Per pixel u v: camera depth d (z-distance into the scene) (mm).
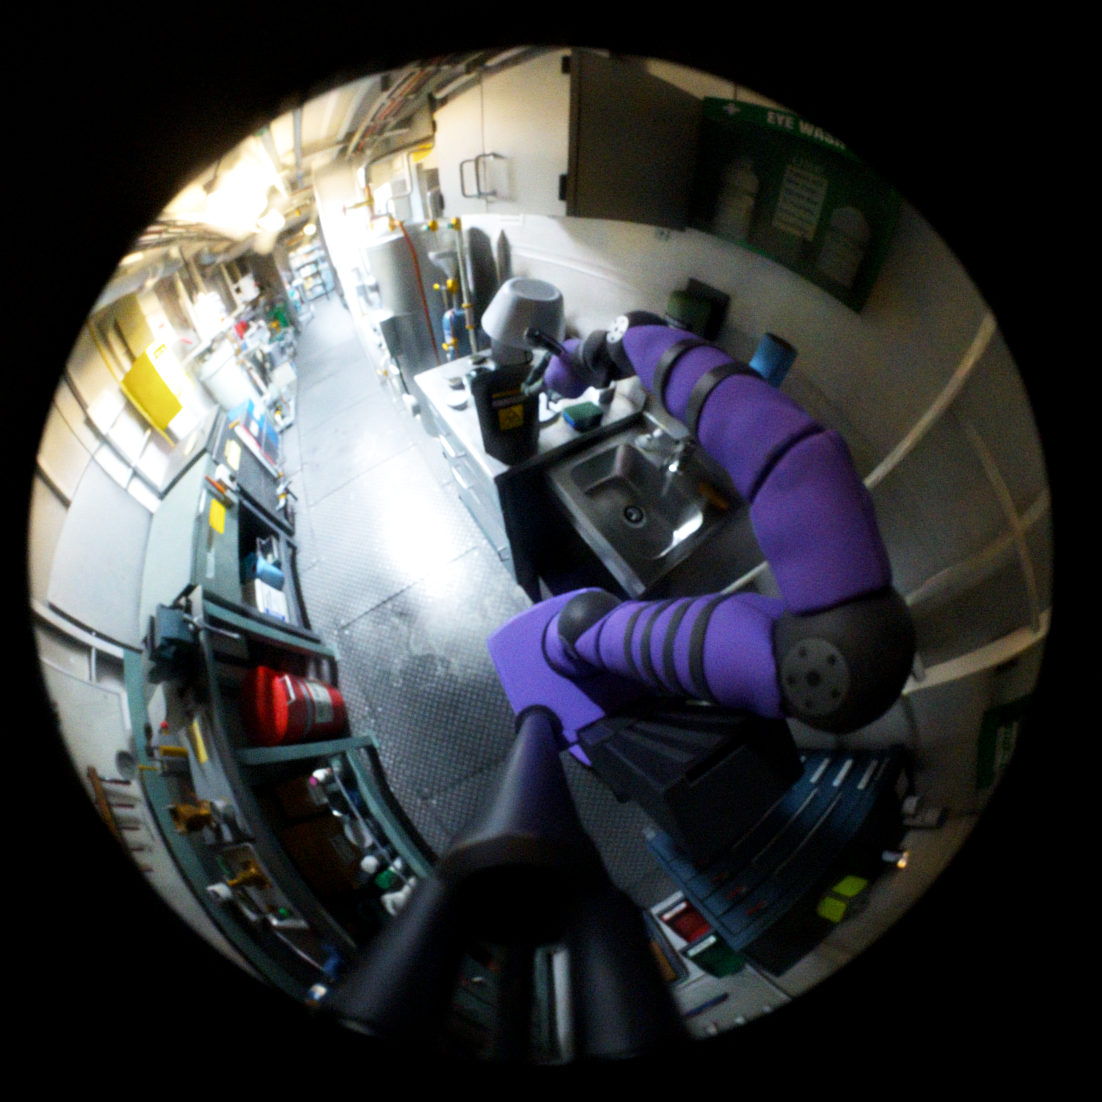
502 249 796
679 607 242
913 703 314
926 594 264
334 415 2193
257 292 1838
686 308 426
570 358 350
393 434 2031
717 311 438
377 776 1106
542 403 804
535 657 614
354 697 1271
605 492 898
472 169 273
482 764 1170
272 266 2246
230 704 910
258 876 217
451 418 802
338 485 1835
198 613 531
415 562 1592
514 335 542
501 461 728
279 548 1418
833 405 355
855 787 381
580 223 510
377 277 803
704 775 187
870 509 99
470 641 1418
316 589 1511
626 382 805
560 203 258
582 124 110
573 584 1541
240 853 243
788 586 130
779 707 129
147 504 694
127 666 325
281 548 1427
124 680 300
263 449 1692
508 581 1551
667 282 486
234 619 721
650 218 309
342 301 3835
